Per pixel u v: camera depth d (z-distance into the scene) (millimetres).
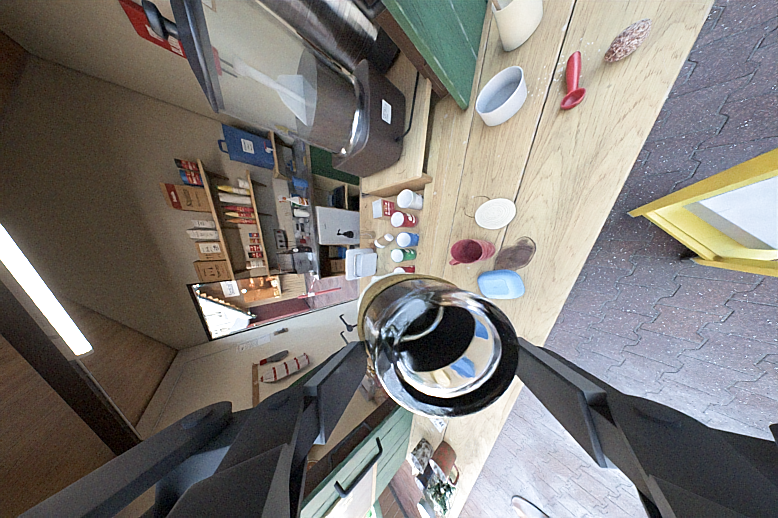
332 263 2129
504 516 1566
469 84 370
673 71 213
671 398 772
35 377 866
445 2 269
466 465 604
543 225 333
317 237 1773
